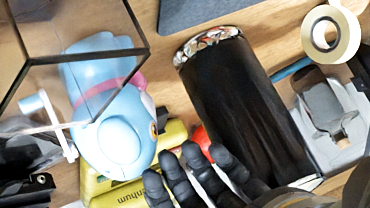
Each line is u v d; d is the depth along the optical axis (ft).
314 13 2.059
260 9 1.905
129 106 1.525
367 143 0.629
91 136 1.515
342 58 2.019
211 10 1.754
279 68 2.419
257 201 1.221
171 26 1.735
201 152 1.559
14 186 1.931
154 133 1.568
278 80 2.356
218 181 1.587
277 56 2.302
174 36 1.817
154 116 1.586
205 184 1.581
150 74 1.968
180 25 1.752
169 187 1.595
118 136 1.483
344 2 2.135
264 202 1.204
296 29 2.160
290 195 1.147
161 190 1.547
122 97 1.527
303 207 1.064
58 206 2.714
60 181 2.451
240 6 1.808
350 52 2.017
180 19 1.722
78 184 2.575
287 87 2.660
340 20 1.997
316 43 2.066
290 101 2.852
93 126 1.509
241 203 1.541
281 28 2.097
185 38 1.858
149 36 1.752
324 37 2.342
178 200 1.591
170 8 1.647
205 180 1.579
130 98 1.538
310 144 2.994
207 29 1.869
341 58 2.014
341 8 2.021
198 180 1.588
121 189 2.468
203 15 1.759
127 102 1.527
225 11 1.795
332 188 2.862
